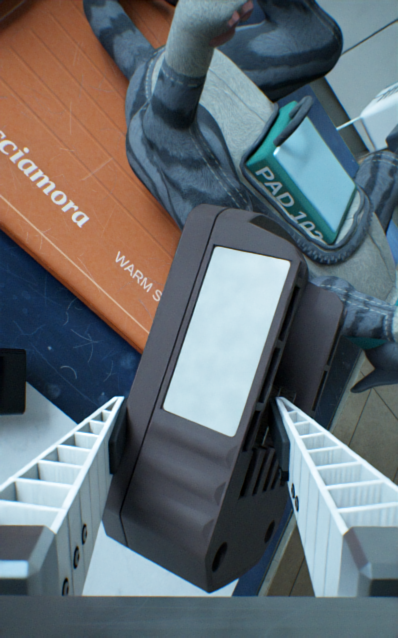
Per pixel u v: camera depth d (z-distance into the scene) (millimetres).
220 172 310
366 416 1900
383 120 749
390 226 682
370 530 87
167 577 409
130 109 374
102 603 70
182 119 287
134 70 380
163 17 452
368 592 79
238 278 159
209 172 305
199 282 164
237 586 456
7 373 324
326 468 121
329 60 407
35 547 83
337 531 96
